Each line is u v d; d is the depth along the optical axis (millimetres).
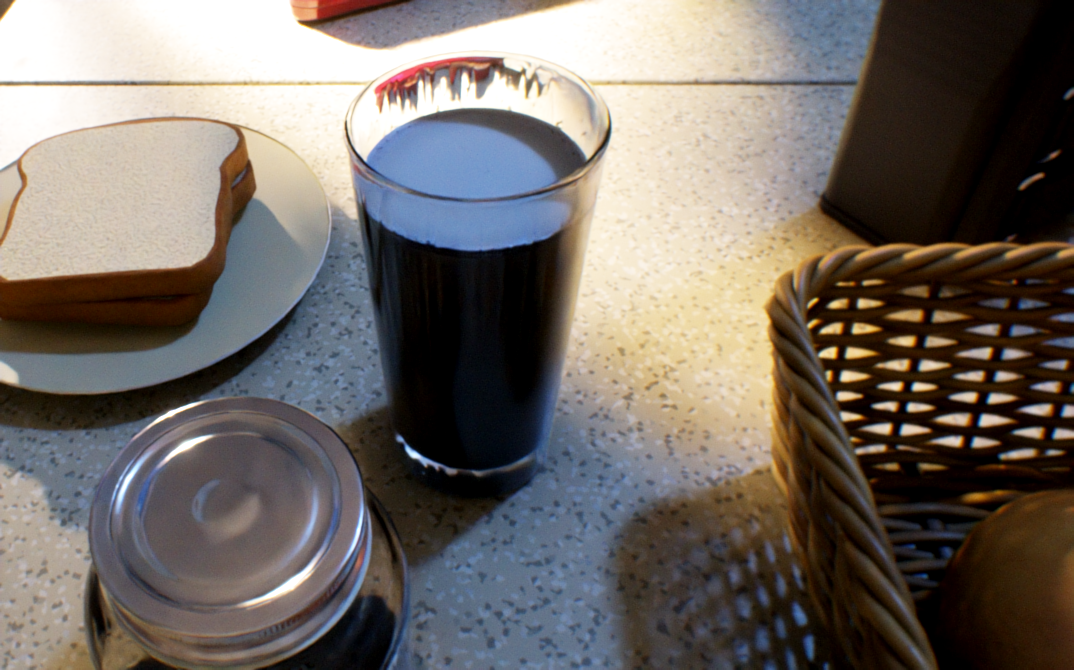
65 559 373
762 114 518
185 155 479
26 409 428
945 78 384
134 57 632
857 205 442
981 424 371
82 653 345
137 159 482
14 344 442
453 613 340
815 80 535
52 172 483
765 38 568
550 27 602
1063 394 339
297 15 635
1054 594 272
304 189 494
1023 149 377
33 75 630
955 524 339
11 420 425
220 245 428
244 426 292
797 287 316
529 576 347
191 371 412
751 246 450
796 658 317
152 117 551
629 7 609
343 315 448
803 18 578
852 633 275
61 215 457
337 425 404
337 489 272
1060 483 343
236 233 488
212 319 442
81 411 424
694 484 366
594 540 354
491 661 327
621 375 406
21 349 439
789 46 560
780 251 446
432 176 312
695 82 547
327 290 460
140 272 420
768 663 317
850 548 254
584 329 426
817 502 289
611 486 369
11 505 393
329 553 257
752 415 385
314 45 618
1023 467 348
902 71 399
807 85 532
